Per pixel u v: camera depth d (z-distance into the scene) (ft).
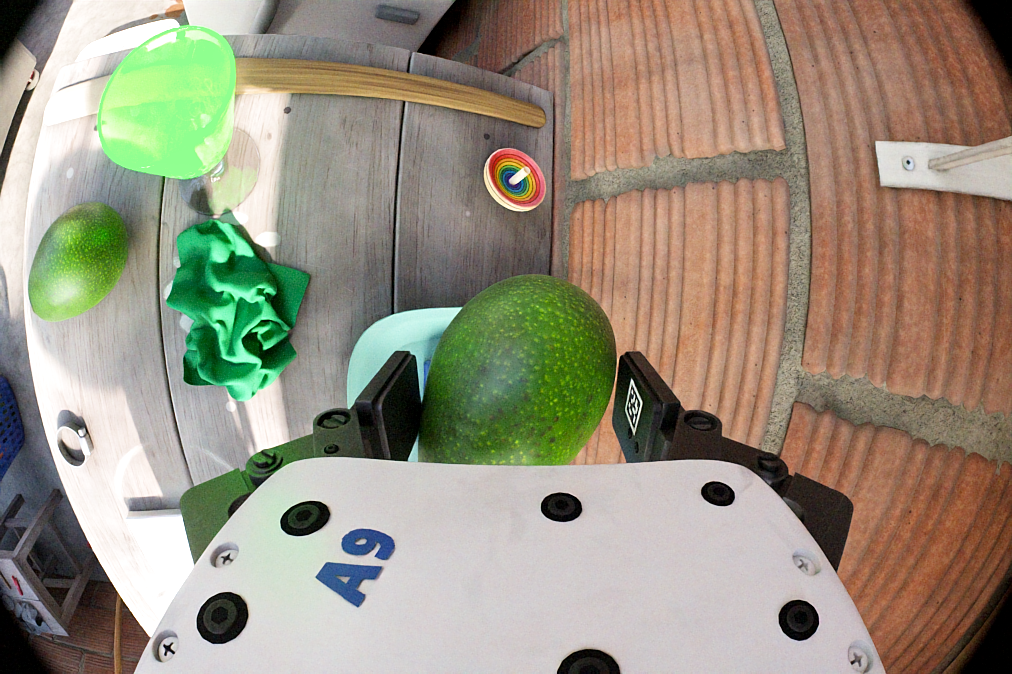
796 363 0.563
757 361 0.627
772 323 0.592
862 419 0.433
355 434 0.264
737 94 0.574
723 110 0.615
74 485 0.430
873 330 0.416
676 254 0.784
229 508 0.196
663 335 0.839
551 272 1.187
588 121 0.979
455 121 0.915
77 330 0.452
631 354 0.393
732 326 0.676
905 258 0.342
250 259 0.690
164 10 1.467
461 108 0.898
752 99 0.546
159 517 0.574
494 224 1.034
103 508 0.488
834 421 0.481
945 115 0.195
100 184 0.437
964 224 0.221
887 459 0.367
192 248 0.607
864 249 0.414
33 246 0.325
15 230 1.020
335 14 1.277
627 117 0.852
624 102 0.850
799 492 0.199
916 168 0.280
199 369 0.596
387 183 0.853
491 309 0.384
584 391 0.356
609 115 0.905
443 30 1.957
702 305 0.733
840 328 0.469
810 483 0.205
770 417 0.611
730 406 0.681
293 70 0.638
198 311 0.583
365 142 0.802
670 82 0.713
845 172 0.418
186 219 0.600
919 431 0.321
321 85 0.687
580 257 1.080
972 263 0.216
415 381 0.417
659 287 0.833
